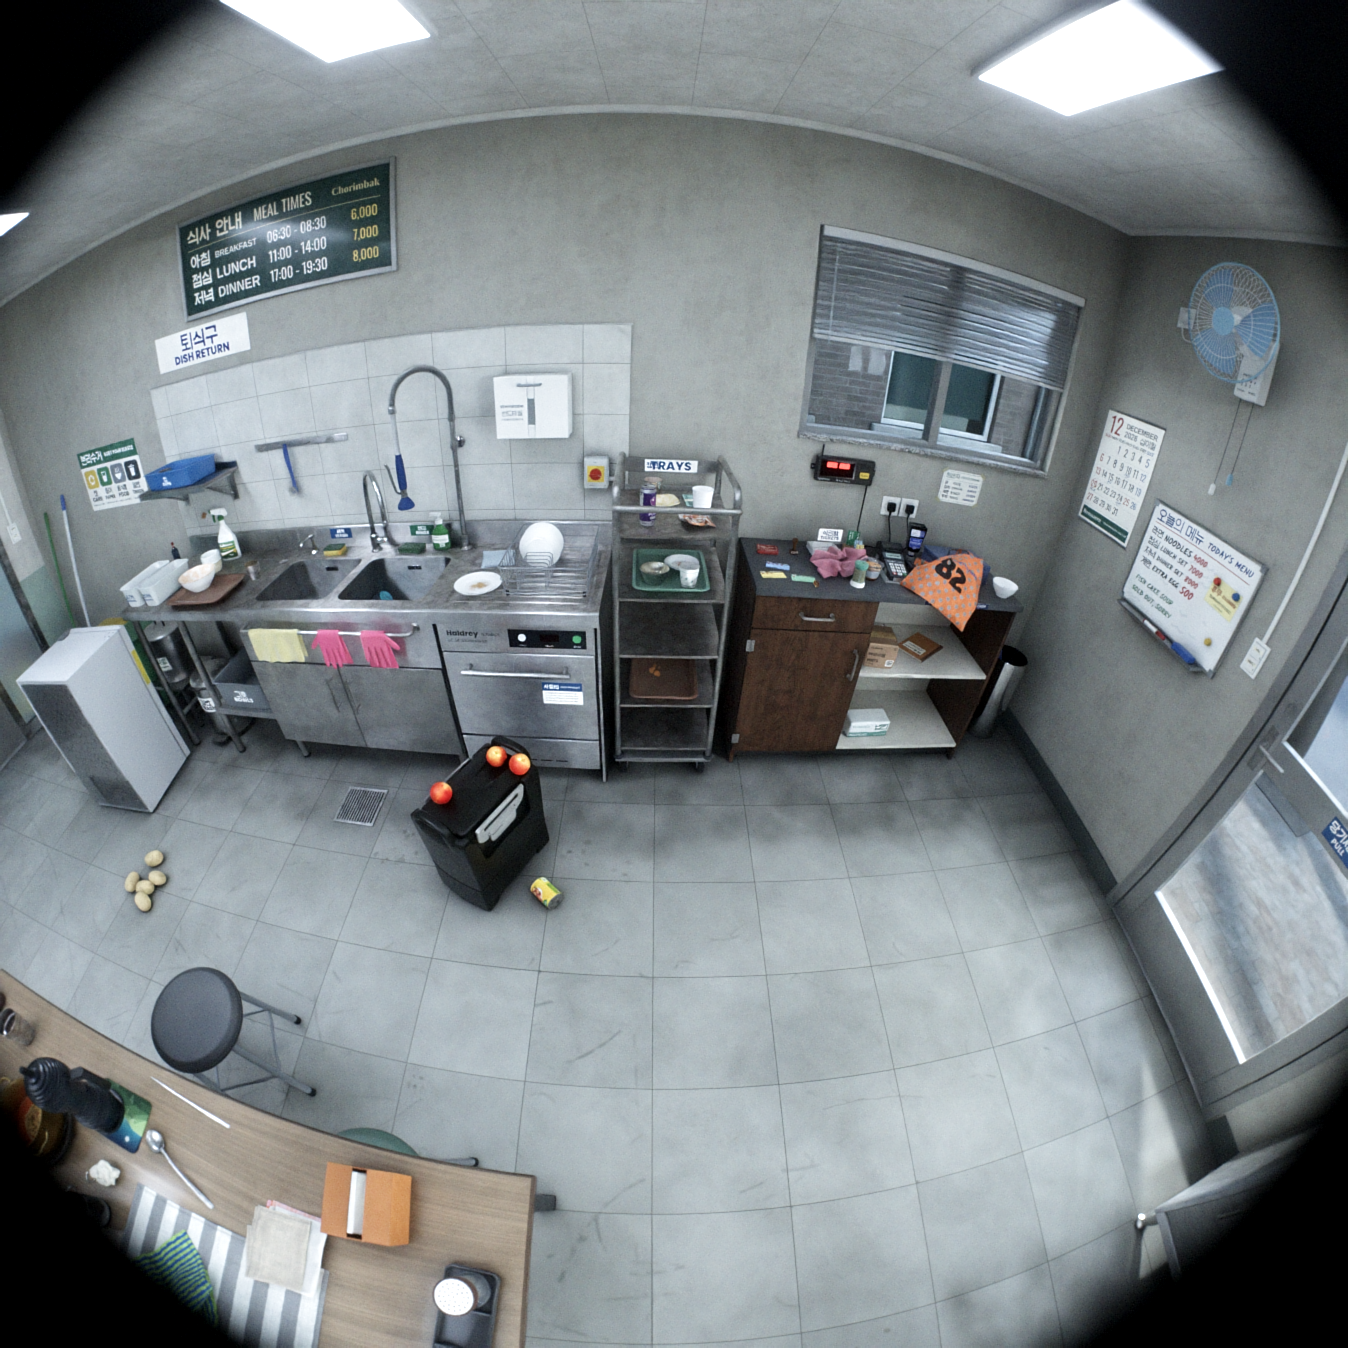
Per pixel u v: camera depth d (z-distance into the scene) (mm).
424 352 1881
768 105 1284
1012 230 1545
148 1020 1160
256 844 1916
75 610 2492
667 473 2232
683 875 2038
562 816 2249
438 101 1161
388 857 1982
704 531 1815
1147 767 1718
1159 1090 1091
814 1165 1138
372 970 1573
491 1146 1151
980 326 1822
